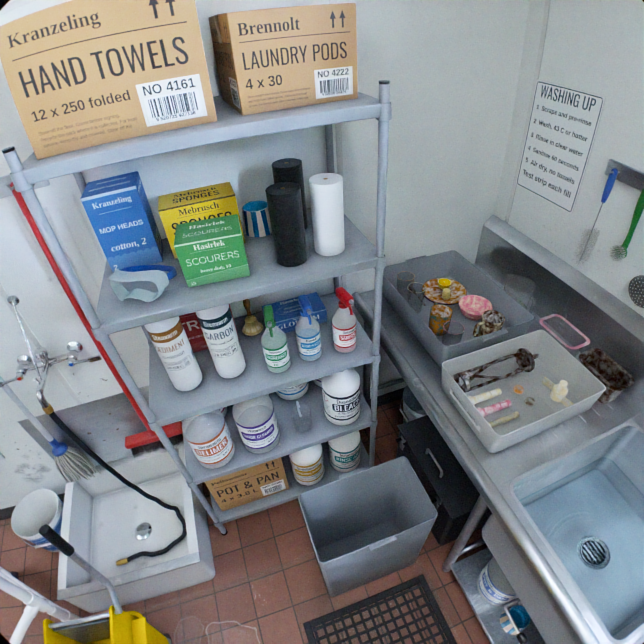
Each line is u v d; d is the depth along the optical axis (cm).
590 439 109.5
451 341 144.6
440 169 147.4
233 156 119.6
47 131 69.0
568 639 84.5
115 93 69.6
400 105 126.9
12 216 106.4
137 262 112.1
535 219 147.4
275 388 128.0
